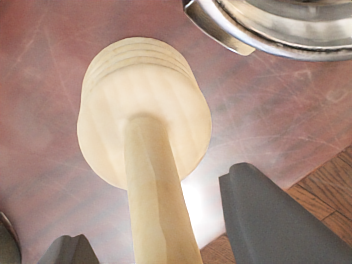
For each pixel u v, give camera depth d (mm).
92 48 194
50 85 202
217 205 233
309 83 202
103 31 191
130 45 137
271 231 50
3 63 197
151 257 76
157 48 137
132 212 91
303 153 218
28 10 187
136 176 98
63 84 202
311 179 1150
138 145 107
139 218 86
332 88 203
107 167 123
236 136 214
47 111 208
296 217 51
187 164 125
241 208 57
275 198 56
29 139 215
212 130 213
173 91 121
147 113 121
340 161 1126
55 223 238
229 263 1282
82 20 189
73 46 194
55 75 200
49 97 205
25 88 203
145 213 86
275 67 198
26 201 232
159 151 104
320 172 1140
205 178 225
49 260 64
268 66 198
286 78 201
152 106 121
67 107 207
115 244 245
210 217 236
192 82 122
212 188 228
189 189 228
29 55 196
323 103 206
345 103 206
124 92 120
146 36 192
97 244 245
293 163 221
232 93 204
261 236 50
